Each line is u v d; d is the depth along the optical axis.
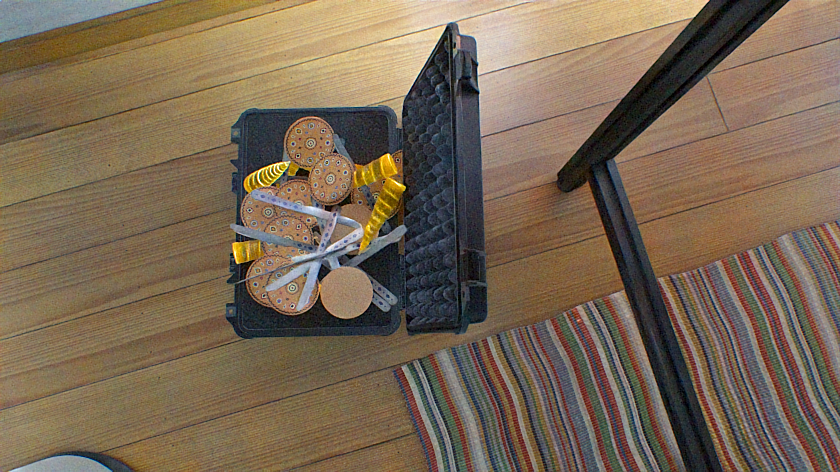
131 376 1.170
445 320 0.851
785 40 1.288
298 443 1.151
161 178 1.232
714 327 1.186
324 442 1.152
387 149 1.119
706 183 1.237
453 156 0.791
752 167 1.243
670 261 1.211
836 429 1.156
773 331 1.185
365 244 1.054
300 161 1.059
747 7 0.533
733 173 1.241
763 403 1.163
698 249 1.215
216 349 1.179
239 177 1.104
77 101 1.258
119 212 1.221
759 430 1.155
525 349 1.174
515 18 1.293
